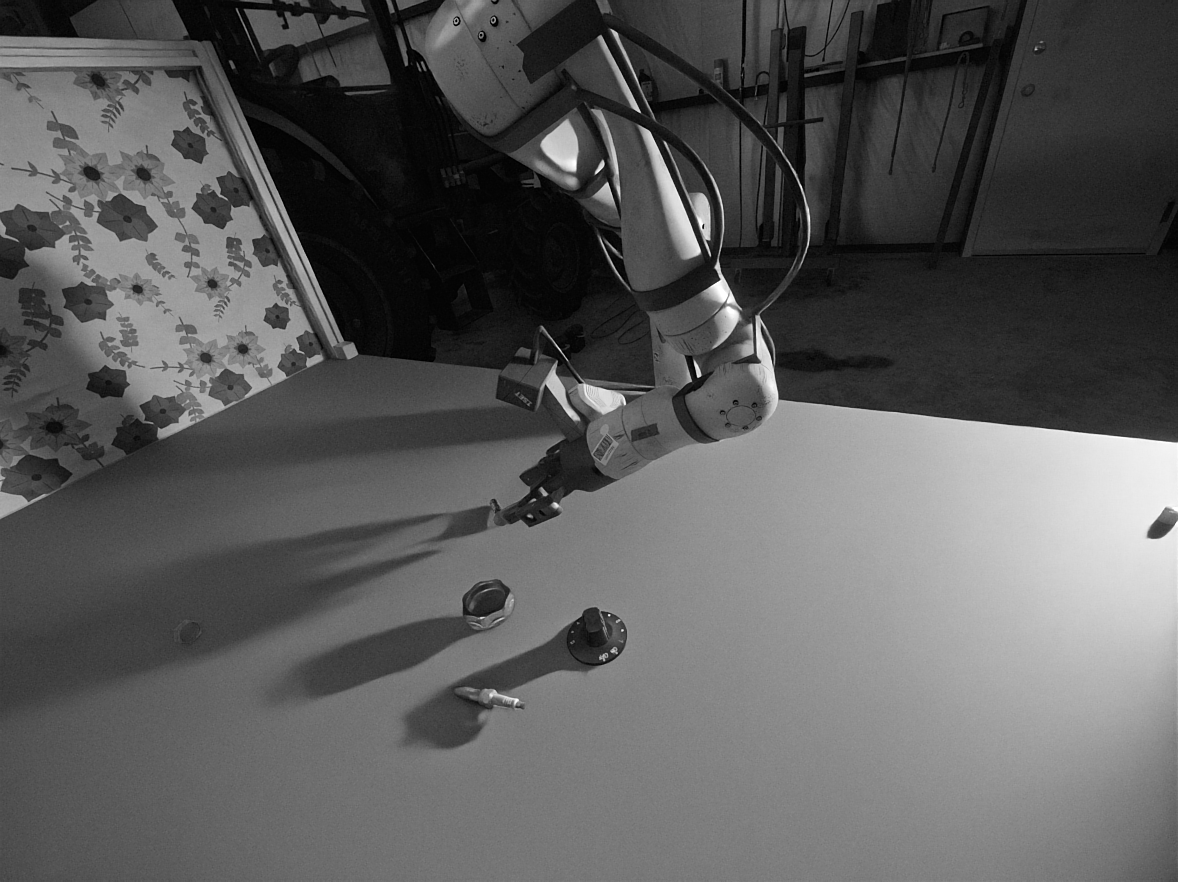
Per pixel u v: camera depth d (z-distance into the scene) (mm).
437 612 564
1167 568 485
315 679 513
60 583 700
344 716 475
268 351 1209
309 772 435
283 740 463
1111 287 2847
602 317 3607
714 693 444
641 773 399
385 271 2246
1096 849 325
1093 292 2825
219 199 1073
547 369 543
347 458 881
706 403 464
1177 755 361
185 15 1701
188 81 997
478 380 1084
